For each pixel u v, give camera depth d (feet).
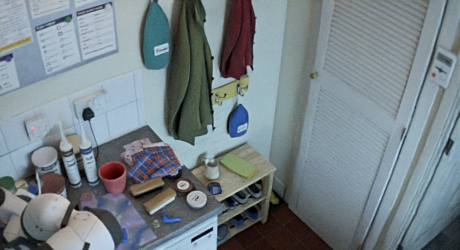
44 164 5.642
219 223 8.194
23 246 3.546
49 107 5.688
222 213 9.059
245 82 7.829
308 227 9.212
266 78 8.236
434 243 8.846
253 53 7.658
